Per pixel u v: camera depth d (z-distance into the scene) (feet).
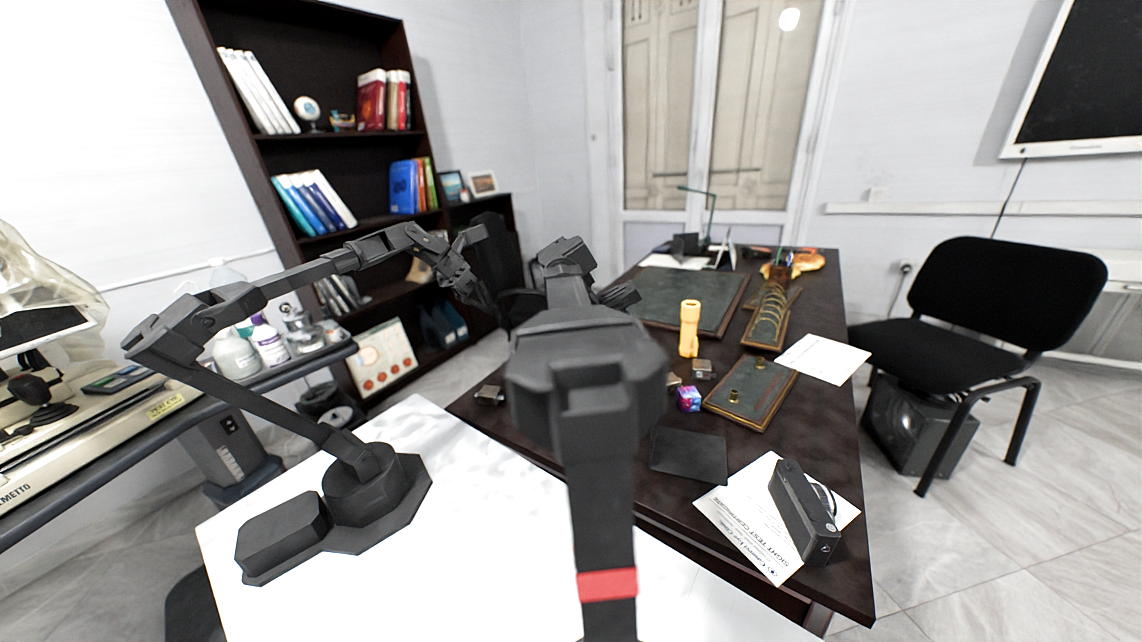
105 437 2.530
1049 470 4.478
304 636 1.556
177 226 5.051
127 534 5.002
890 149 6.663
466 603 1.608
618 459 0.656
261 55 5.397
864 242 7.426
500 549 1.814
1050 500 4.146
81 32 4.147
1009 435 5.006
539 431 0.707
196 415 2.915
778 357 3.100
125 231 4.671
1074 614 3.218
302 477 2.386
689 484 2.060
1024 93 5.464
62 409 2.460
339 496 1.888
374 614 1.605
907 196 6.787
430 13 7.574
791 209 7.857
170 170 4.904
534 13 9.374
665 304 4.208
